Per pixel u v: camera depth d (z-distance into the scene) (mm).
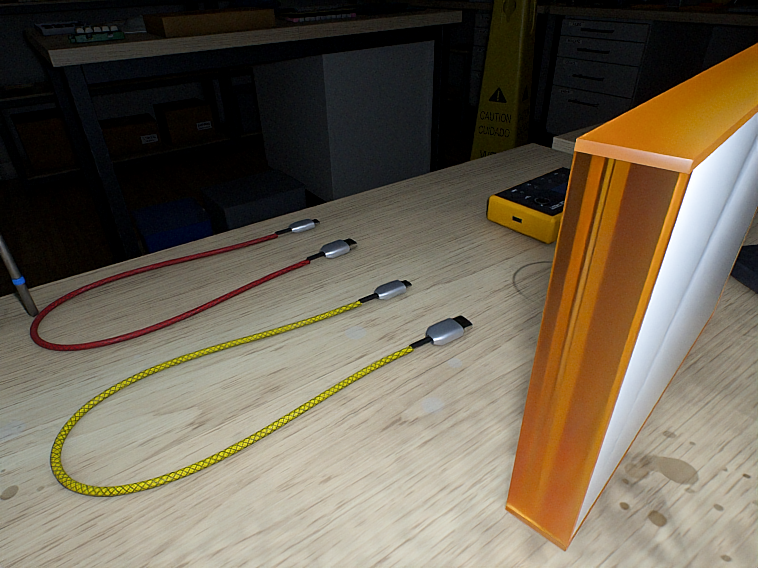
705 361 289
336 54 1597
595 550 199
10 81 2749
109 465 240
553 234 403
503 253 403
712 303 293
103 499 225
